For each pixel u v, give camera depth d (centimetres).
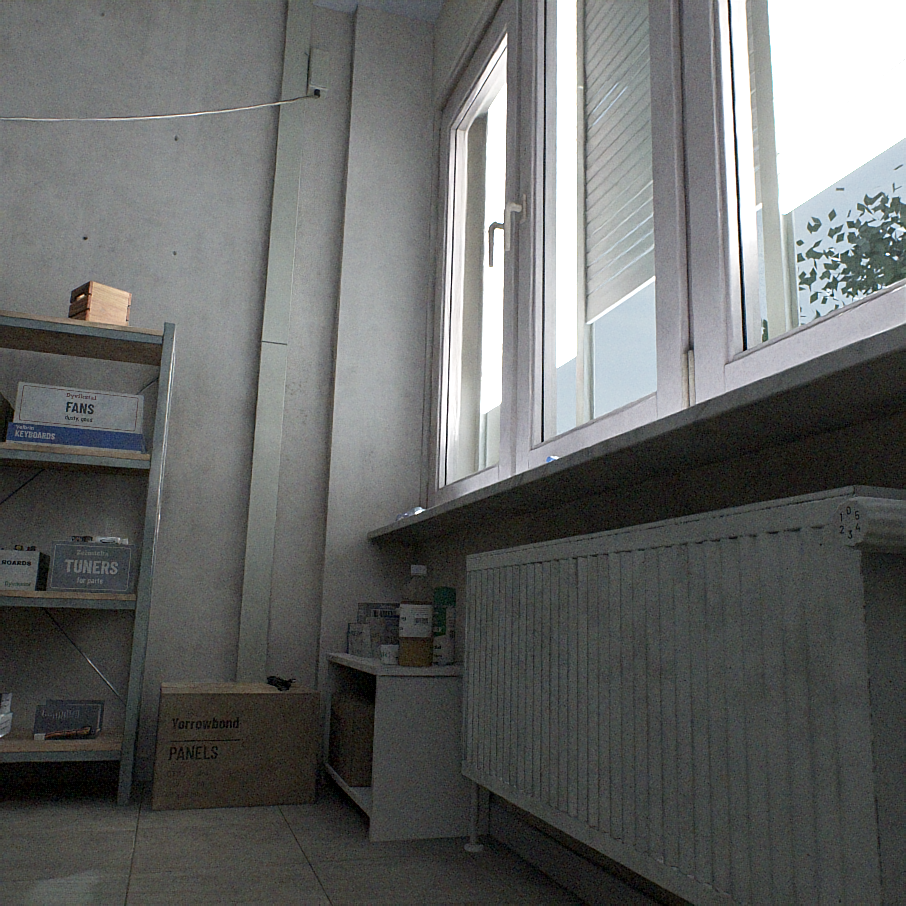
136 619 210.1
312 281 276.4
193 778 202.0
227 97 277.8
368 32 293.3
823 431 99.7
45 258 249.5
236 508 255.3
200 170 270.3
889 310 93.1
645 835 106.5
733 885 88.9
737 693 91.7
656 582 109.6
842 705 76.9
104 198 258.4
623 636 115.2
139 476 245.0
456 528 219.9
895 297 92.4
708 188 129.2
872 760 73.0
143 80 269.2
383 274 278.8
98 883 144.9
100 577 211.4
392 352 275.0
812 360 79.9
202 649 244.9
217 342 262.3
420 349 278.5
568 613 131.7
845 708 76.5
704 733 96.9
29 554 207.3
